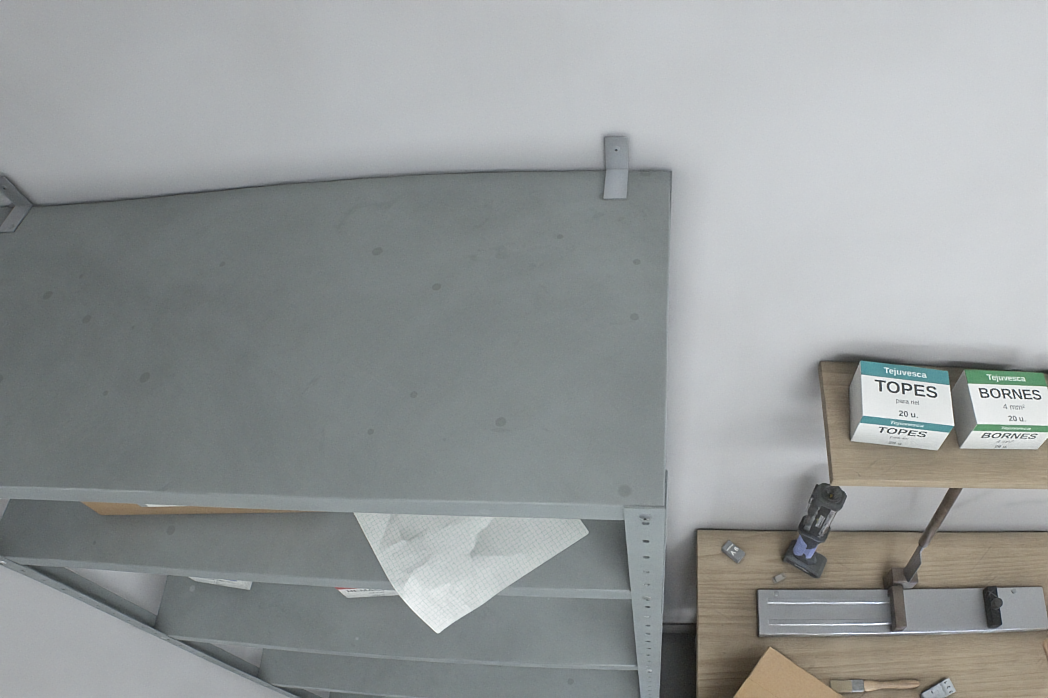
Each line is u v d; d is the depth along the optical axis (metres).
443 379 0.638
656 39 0.630
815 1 0.588
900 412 0.964
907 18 0.596
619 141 0.732
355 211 0.738
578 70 0.660
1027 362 1.074
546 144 0.742
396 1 0.581
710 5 0.596
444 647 1.124
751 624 1.561
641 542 0.651
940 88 0.662
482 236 0.719
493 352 0.653
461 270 0.698
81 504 0.807
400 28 0.607
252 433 0.610
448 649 1.123
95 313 0.675
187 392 0.629
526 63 0.651
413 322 0.667
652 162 0.766
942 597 1.574
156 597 1.215
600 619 1.153
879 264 0.900
